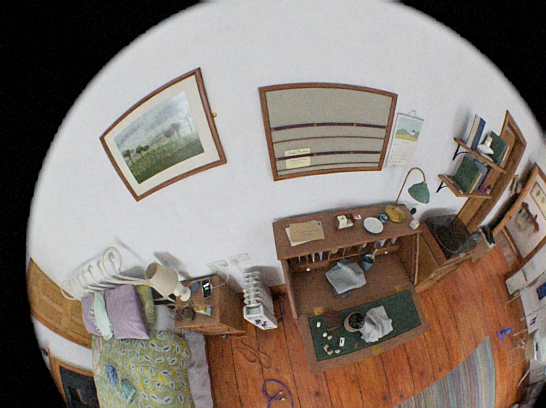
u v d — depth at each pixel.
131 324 0.754
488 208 1.217
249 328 1.603
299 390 1.283
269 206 0.830
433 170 0.748
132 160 0.378
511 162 0.567
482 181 0.666
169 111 0.308
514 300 1.295
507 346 0.973
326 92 0.394
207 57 0.195
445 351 1.281
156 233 0.752
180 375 0.915
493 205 1.134
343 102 0.430
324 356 0.797
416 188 0.612
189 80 0.244
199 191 0.647
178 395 0.773
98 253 0.648
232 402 1.206
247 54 0.232
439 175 0.767
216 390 1.261
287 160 0.618
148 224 0.681
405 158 0.672
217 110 0.385
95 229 0.506
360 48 0.228
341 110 0.459
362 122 0.505
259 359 1.435
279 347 1.502
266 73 0.313
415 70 0.259
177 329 1.179
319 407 1.184
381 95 0.394
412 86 0.336
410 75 0.290
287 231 0.848
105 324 0.731
